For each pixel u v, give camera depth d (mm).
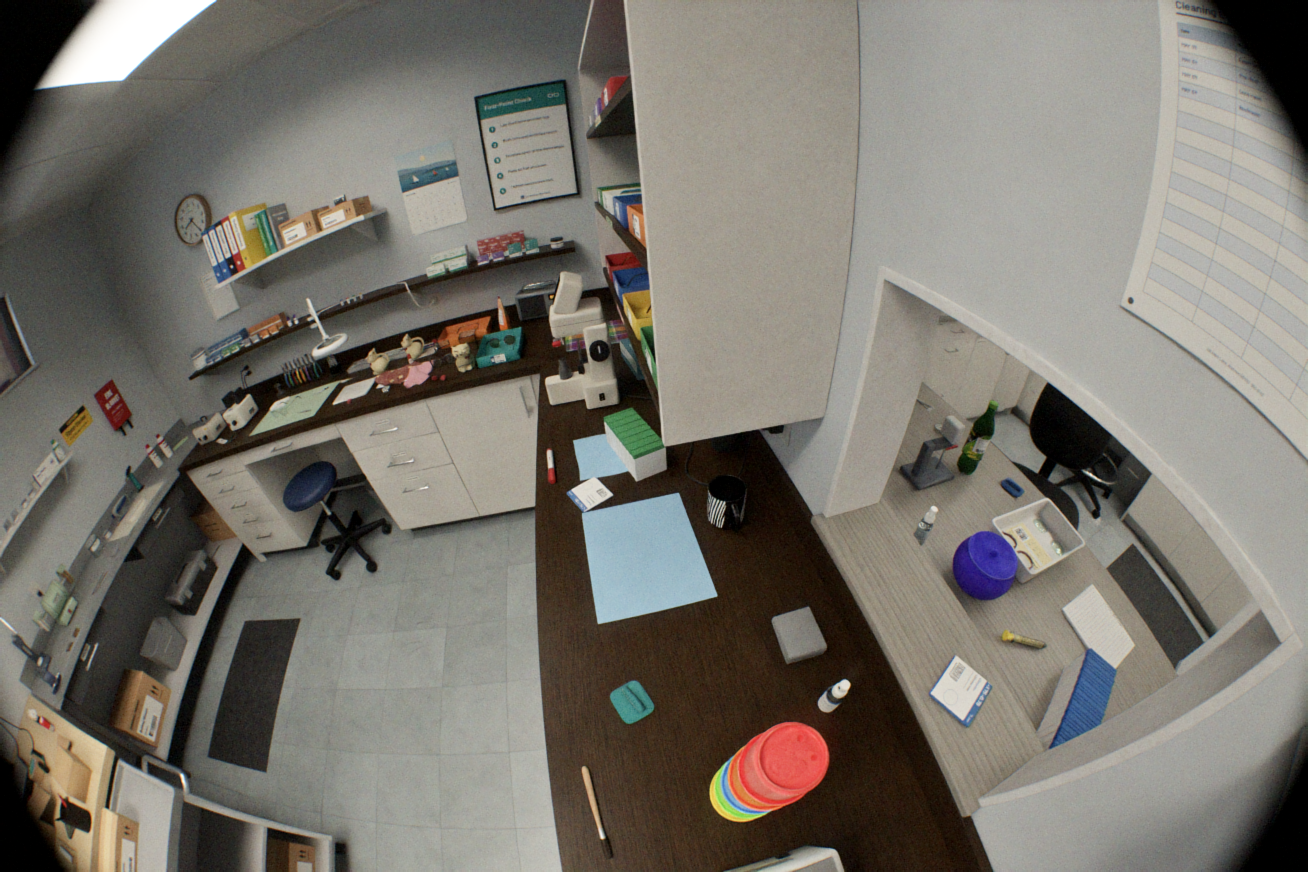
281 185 1253
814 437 767
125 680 777
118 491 1126
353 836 902
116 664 814
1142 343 161
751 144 405
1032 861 207
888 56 292
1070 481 1854
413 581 1891
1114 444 1978
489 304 1999
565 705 635
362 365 1892
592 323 1165
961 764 381
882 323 504
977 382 2233
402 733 1284
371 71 1078
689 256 489
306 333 1781
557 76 1347
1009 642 590
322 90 1041
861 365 560
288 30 699
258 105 933
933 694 467
